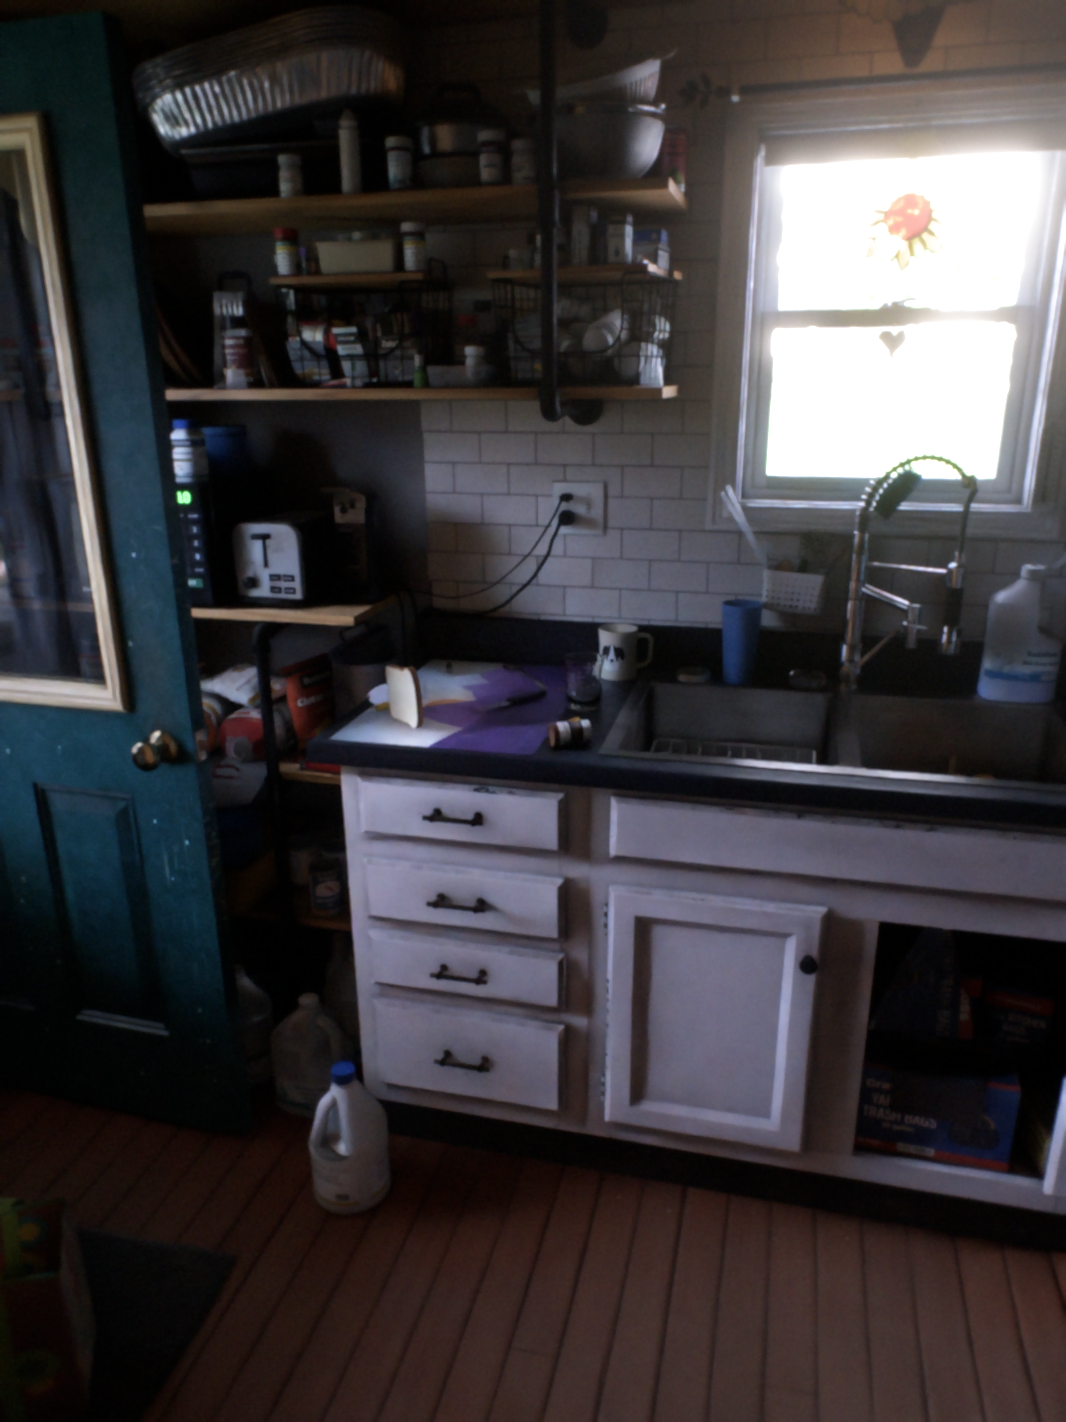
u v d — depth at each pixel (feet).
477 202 5.945
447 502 7.449
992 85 5.814
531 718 6.358
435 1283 5.974
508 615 7.610
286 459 7.657
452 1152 6.982
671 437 6.916
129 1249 6.200
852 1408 5.232
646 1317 5.747
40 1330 4.988
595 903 5.941
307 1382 5.392
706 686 6.968
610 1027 6.114
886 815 5.345
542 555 7.404
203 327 7.488
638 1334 5.646
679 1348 5.562
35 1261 5.391
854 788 5.257
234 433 7.109
